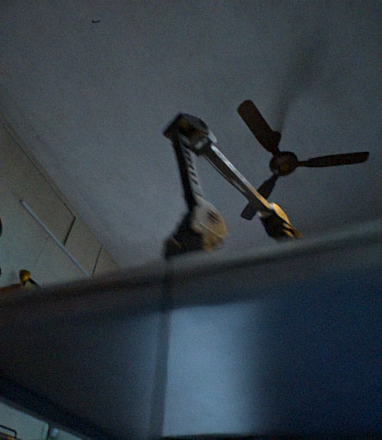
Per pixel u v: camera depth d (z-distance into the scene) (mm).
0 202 2261
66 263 2830
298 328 625
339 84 2310
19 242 2350
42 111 2544
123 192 3096
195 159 2805
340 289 529
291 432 1167
